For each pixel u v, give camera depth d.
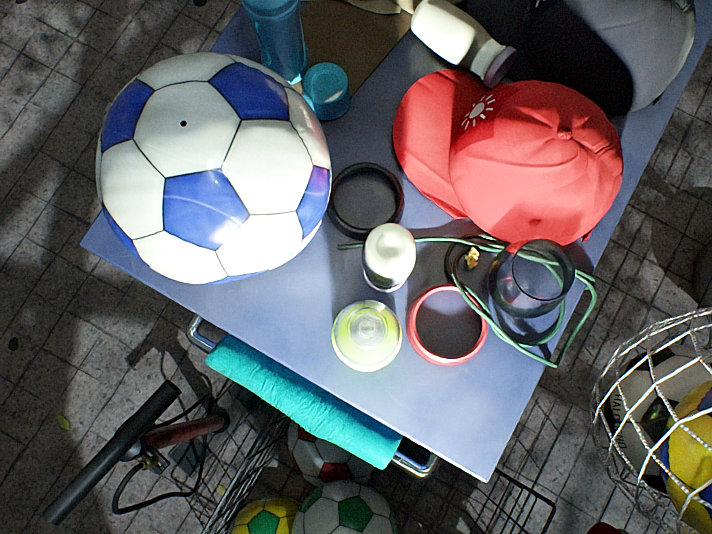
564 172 0.569
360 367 0.564
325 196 0.536
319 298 0.660
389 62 0.717
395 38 0.720
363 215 0.679
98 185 0.497
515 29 0.706
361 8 0.728
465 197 0.649
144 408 0.786
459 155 0.630
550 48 0.657
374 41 0.720
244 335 0.652
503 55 0.654
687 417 0.500
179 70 0.473
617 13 0.603
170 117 0.450
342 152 0.694
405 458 0.687
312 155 0.503
